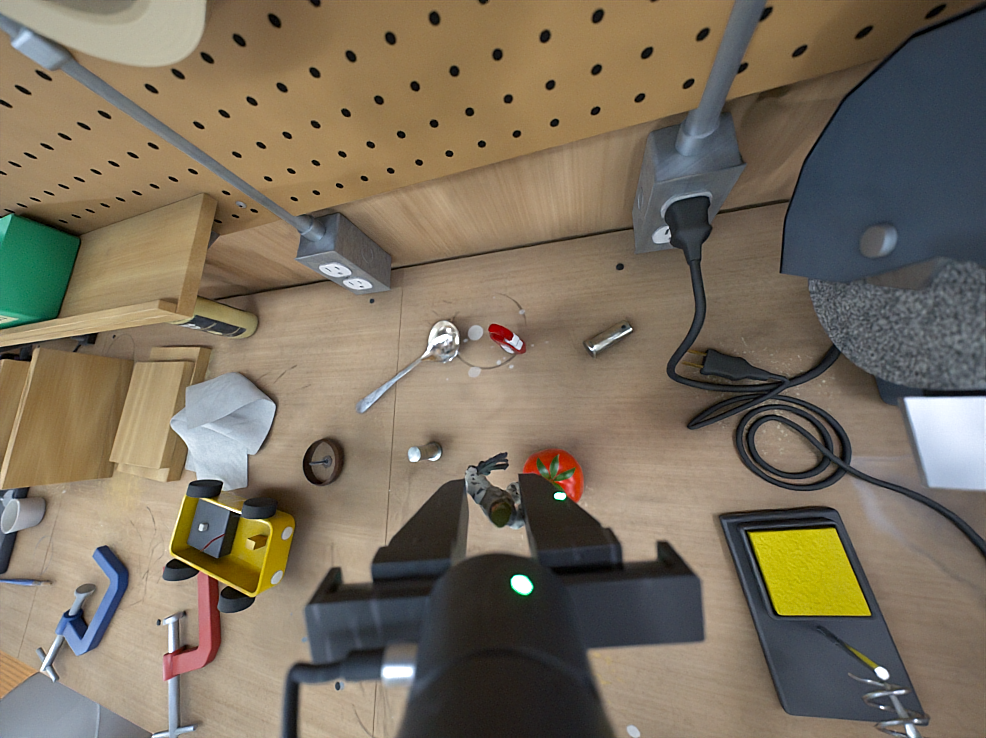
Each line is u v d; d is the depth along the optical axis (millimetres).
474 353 389
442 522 167
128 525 534
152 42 135
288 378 483
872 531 245
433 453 359
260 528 406
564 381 346
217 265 465
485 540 339
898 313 163
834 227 188
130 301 280
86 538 565
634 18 156
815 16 154
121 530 538
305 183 266
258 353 517
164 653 451
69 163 249
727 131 223
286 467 449
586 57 172
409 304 437
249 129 218
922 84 137
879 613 229
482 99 195
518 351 340
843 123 177
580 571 128
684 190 238
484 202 326
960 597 224
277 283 524
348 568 384
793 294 294
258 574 387
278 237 392
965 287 134
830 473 260
